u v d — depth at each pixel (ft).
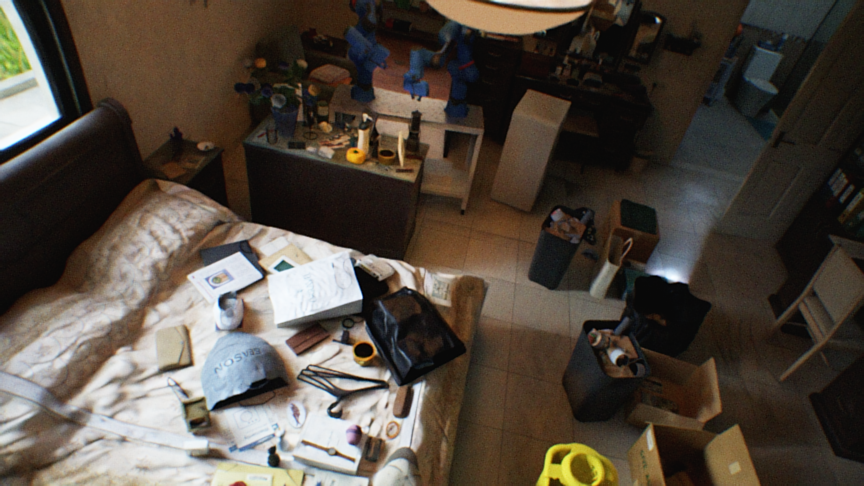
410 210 11.361
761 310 13.125
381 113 12.174
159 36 10.281
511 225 14.146
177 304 8.292
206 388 7.187
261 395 7.335
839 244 10.428
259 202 11.459
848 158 13.253
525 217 14.547
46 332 6.860
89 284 8.069
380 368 7.996
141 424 6.710
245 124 15.095
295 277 8.536
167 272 8.508
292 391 7.461
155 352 7.559
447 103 12.677
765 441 10.055
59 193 7.964
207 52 12.195
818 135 13.294
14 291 7.447
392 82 19.939
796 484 9.424
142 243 8.466
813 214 14.047
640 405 9.435
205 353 7.700
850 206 12.796
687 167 18.528
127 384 7.008
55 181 7.862
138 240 8.488
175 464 6.404
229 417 6.994
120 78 9.435
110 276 8.118
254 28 14.207
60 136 7.982
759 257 14.948
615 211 13.887
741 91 24.119
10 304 7.420
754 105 23.207
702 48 15.823
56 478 6.024
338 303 8.274
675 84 16.669
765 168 14.005
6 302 7.354
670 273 13.671
